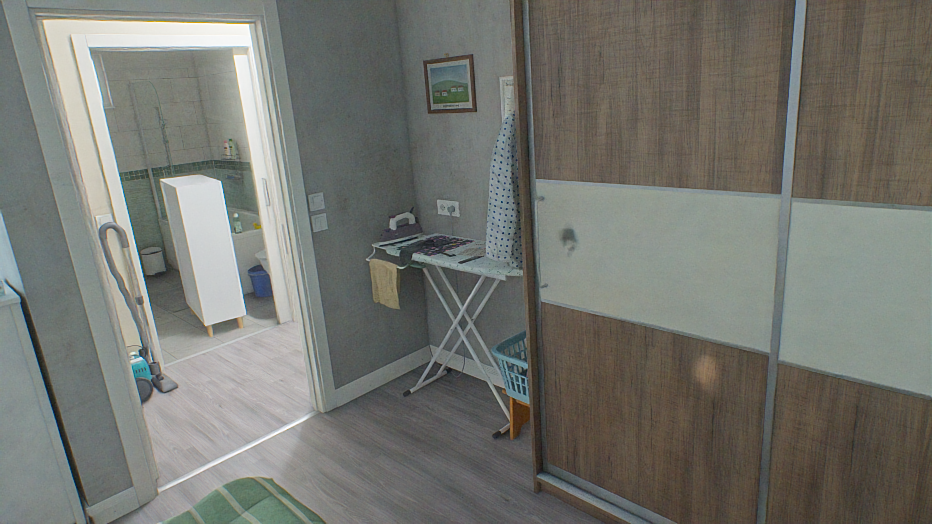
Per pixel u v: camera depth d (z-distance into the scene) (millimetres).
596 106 1864
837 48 1358
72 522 2456
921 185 1313
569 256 2087
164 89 6182
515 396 2684
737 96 1565
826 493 1631
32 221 2163
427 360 3738
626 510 2201
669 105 1699
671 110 1699
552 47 1922
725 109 1594
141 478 2563
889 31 1285
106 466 2465
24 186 2132
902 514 1509
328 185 3050
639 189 1832
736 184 1623
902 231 1359
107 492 2483
